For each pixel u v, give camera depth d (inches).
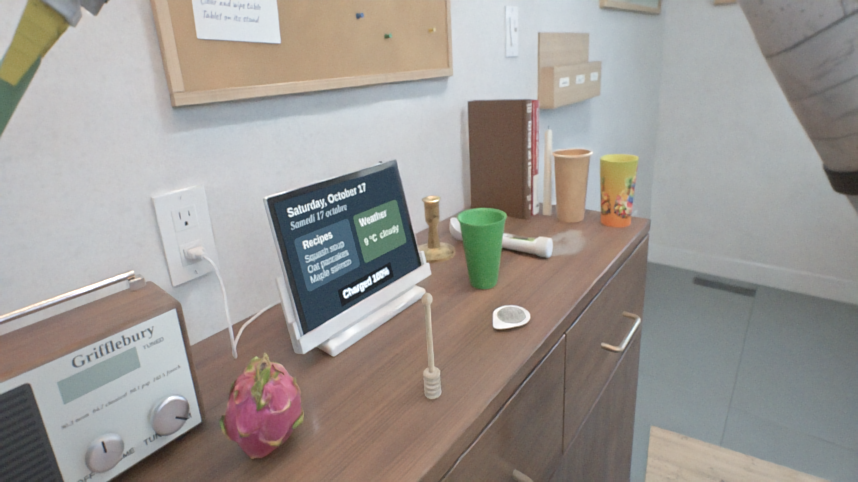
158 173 23.40
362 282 26.12
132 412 16.90
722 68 93.11
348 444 17.86
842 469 54.62
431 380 19.70
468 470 18.84
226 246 26.77
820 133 11.81
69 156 20.44
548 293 28.00
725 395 67.59
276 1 26.71
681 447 24.13
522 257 33.40
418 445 17.54
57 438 15.17
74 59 20.14
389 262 27.82
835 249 87.78
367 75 32.80
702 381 70.78
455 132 43.19
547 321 25.04
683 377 71.98
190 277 25.13
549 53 55.89
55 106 19.83
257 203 27.99
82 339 15.55
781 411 63.84
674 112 100.98
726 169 96.85
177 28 22.78
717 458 23.32
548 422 25.53
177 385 18.08
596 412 33.08
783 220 92.24
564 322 25.50
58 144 20.08
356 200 26.41
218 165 25.79
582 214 39.57
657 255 110.42
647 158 100.82
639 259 37.41
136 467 17.62
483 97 46.19
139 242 23.11
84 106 20.63
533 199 41.74
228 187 26.41
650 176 105.05
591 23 65.89
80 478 15.85
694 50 95.66
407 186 38.76
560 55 58.41
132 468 17.59
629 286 35.95
